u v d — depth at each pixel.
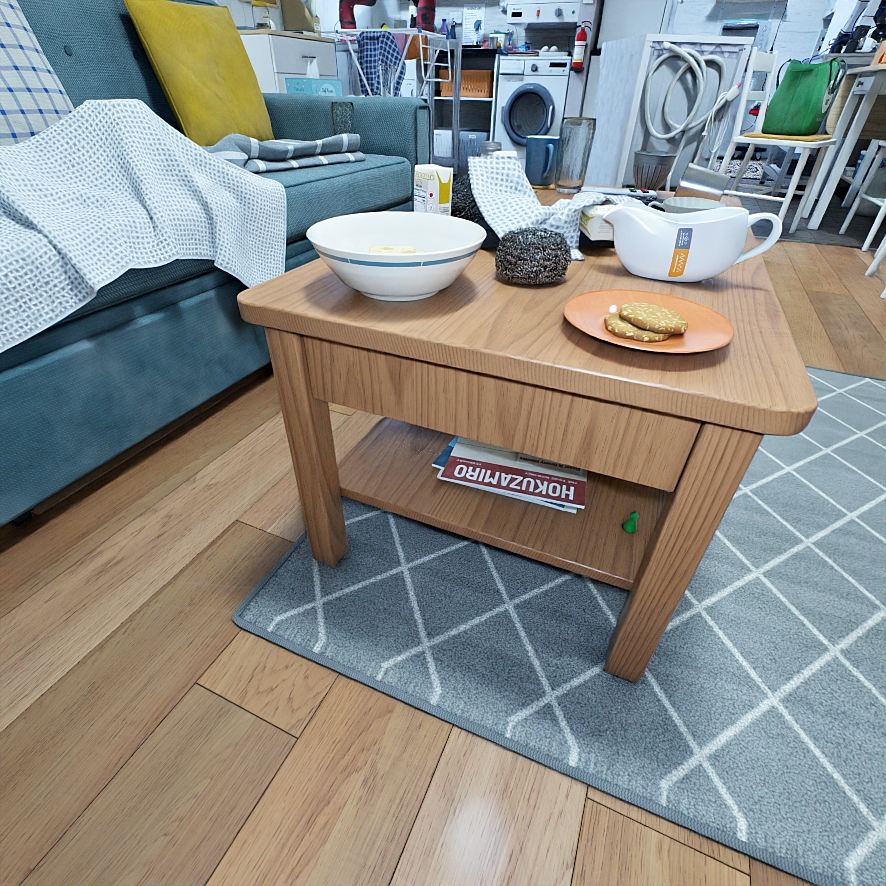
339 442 1.044
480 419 0.508
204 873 0.471
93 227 0.773
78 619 0.690
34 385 0.746
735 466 0.413
